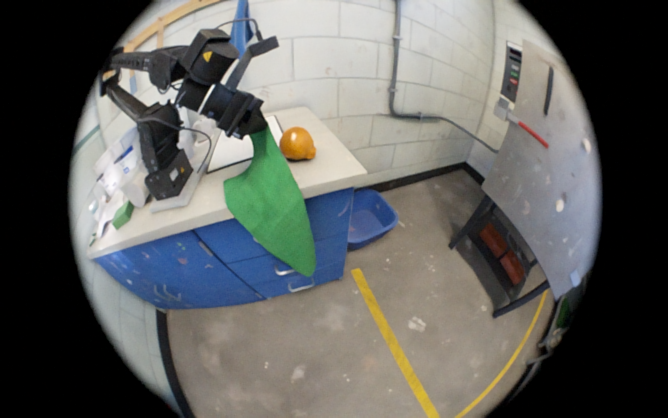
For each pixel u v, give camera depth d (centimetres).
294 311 70.4
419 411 24.1
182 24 19.0
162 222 22.9
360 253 94.6
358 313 70.4
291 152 32.8
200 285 43.0
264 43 16.2
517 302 39.1
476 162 141.0
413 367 46.3
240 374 40.6
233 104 18.9
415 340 57.1
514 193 39.2
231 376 38.1
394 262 89.8
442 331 57.5
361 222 109.9
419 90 81.8
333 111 76.6
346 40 53.5
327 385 43.0
